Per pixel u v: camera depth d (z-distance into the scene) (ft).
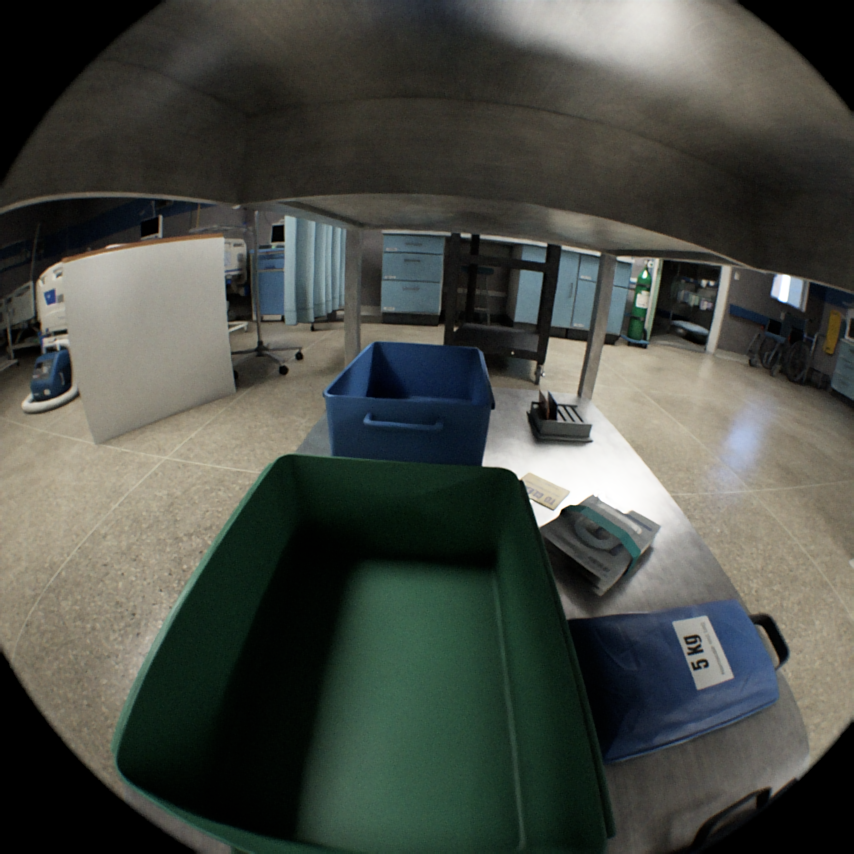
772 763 0.344
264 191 1.129
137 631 1.426
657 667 0.766
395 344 2.891
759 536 2.680
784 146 0.548
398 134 1.055
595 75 0.659
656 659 0.789
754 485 3.576
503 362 7.629
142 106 0.432
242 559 0.903
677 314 17.665
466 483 1.291
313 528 1.387
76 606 1.316
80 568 1.625
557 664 0.620
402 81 0.848
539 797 0.476
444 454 1.897
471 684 0.923
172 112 0.565
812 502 3.122
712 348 12.706
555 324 10.576
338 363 6.785
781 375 11.766
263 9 0.319
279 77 0.705
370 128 1.040
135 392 3.629
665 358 10.251
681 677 0.712
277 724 0.697
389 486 1.294
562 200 1.162
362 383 2.586
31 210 5.771
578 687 0.535
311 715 0.755
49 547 1.609
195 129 0.709
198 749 0.441
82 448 3.071
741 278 11.176
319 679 0.878
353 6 0.398
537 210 1.469
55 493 2.210
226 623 0.758
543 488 1.981
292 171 1.101
